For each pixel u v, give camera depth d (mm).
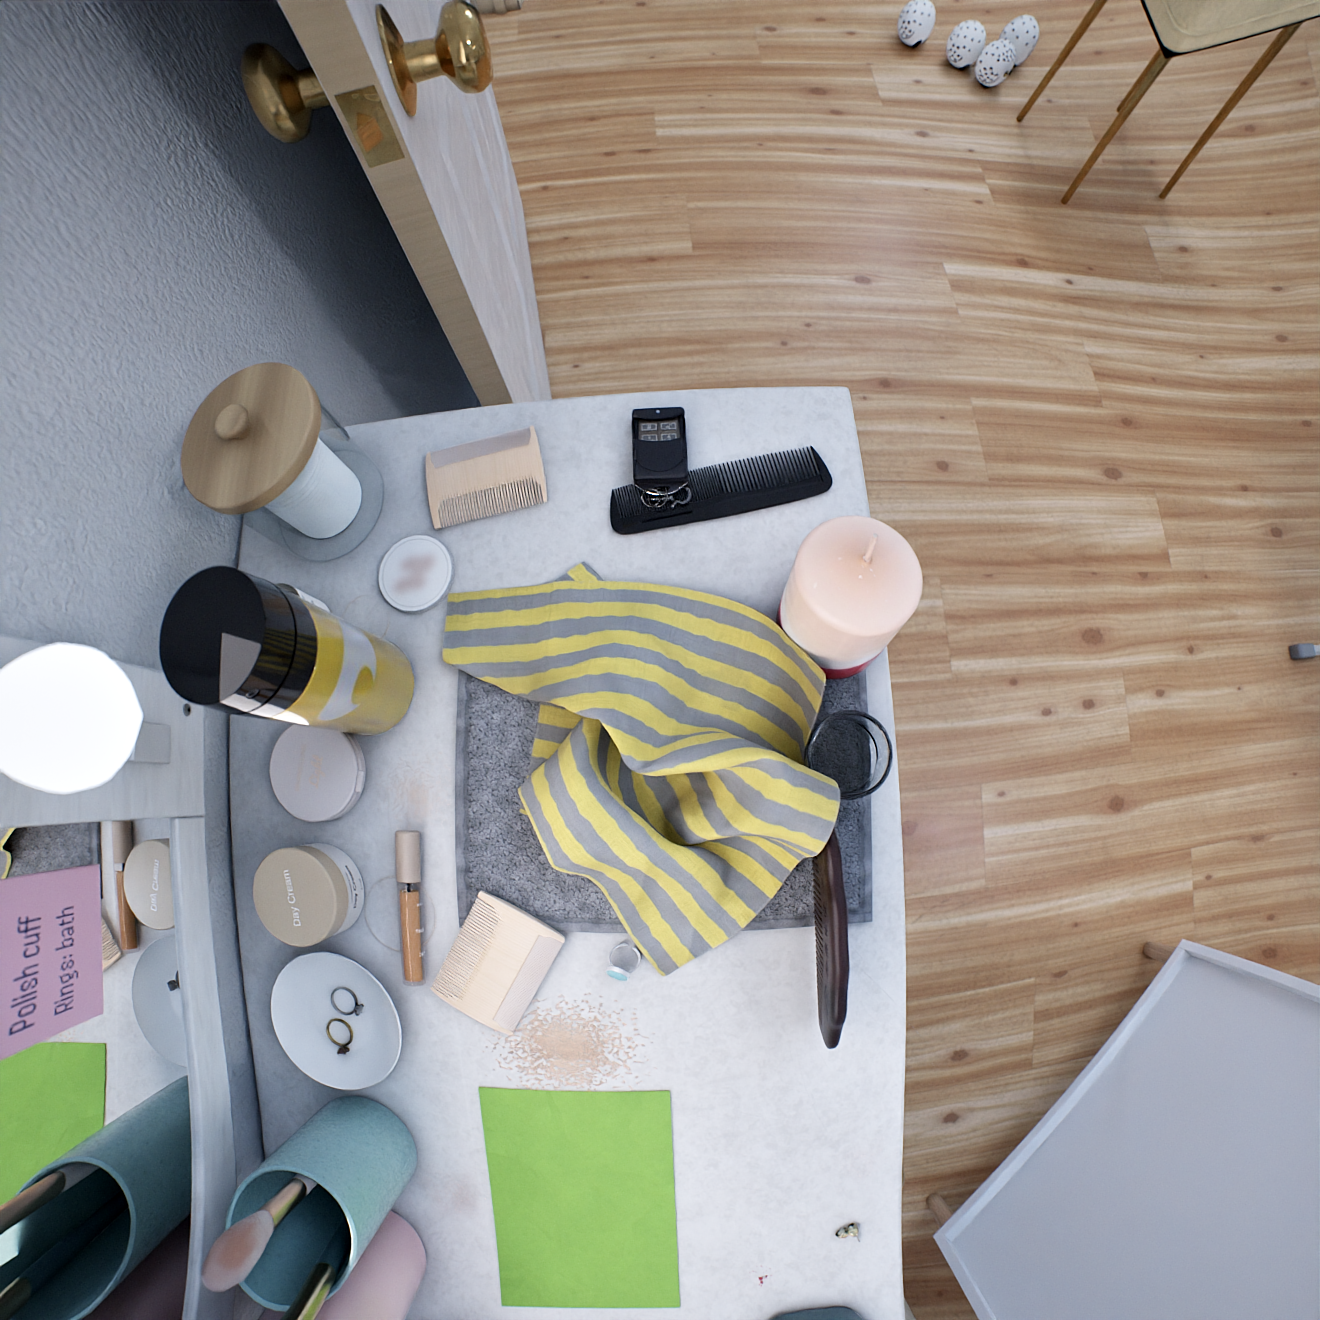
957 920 1116
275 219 485
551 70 1487
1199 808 1126
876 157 1401
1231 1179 681
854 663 388
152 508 368
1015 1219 849
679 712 417
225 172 410
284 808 428
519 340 890
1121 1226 731
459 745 427
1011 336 1304
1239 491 1234
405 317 834
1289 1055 725
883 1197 372
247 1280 286
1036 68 1457
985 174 1391
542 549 451
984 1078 1061
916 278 1332
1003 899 1118
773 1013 399
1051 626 1197
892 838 415
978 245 1349
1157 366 1289
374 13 312
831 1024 343
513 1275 368
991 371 1289
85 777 179
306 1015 398
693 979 404
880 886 410
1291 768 1130
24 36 277
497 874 414
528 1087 394
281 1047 399
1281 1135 676
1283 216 1357
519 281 1026
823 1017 360
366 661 363
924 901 1124
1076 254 1345
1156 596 1200
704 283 1336
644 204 1381
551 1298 364
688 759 380
